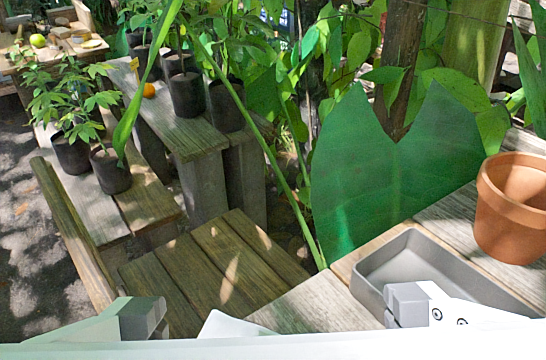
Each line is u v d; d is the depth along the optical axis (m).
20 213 1.723
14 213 1.727
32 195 1.828
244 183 1.265
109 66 1.028
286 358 0.064
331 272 0.474
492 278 0.458
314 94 1.431
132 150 1.381
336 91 1.176
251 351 0.067
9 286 1.401
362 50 0.900
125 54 2.063
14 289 1.390
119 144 0.918
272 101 1.293
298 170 1.755
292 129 1.208
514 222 0.425
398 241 0.467
